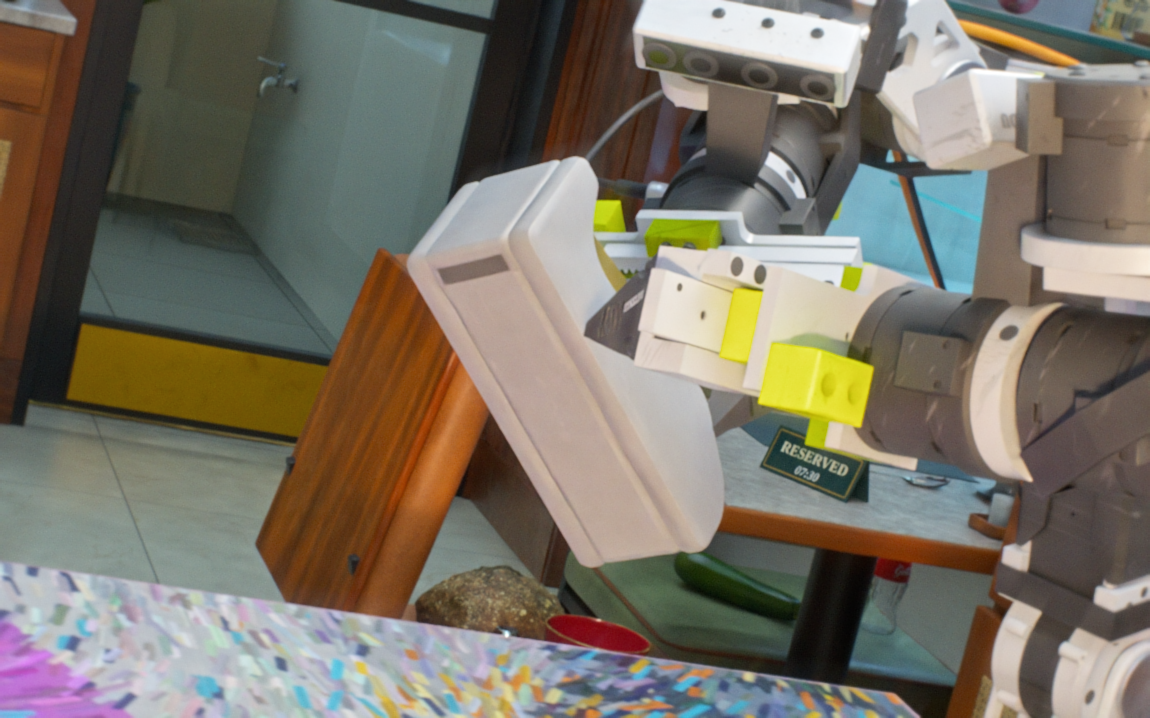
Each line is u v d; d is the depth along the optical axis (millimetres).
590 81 5461
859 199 5074
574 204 940
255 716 1547
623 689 1777
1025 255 796
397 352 2819
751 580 3467
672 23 1058
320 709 1587
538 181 947
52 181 5337
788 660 3133
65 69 5292
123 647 1614
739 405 998
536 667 1780
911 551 2802
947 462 846
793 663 3121
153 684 1560
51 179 5336
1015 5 4577
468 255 929
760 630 3388
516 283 928
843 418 822
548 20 5639
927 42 1143
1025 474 825
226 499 5254
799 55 1044
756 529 2745
